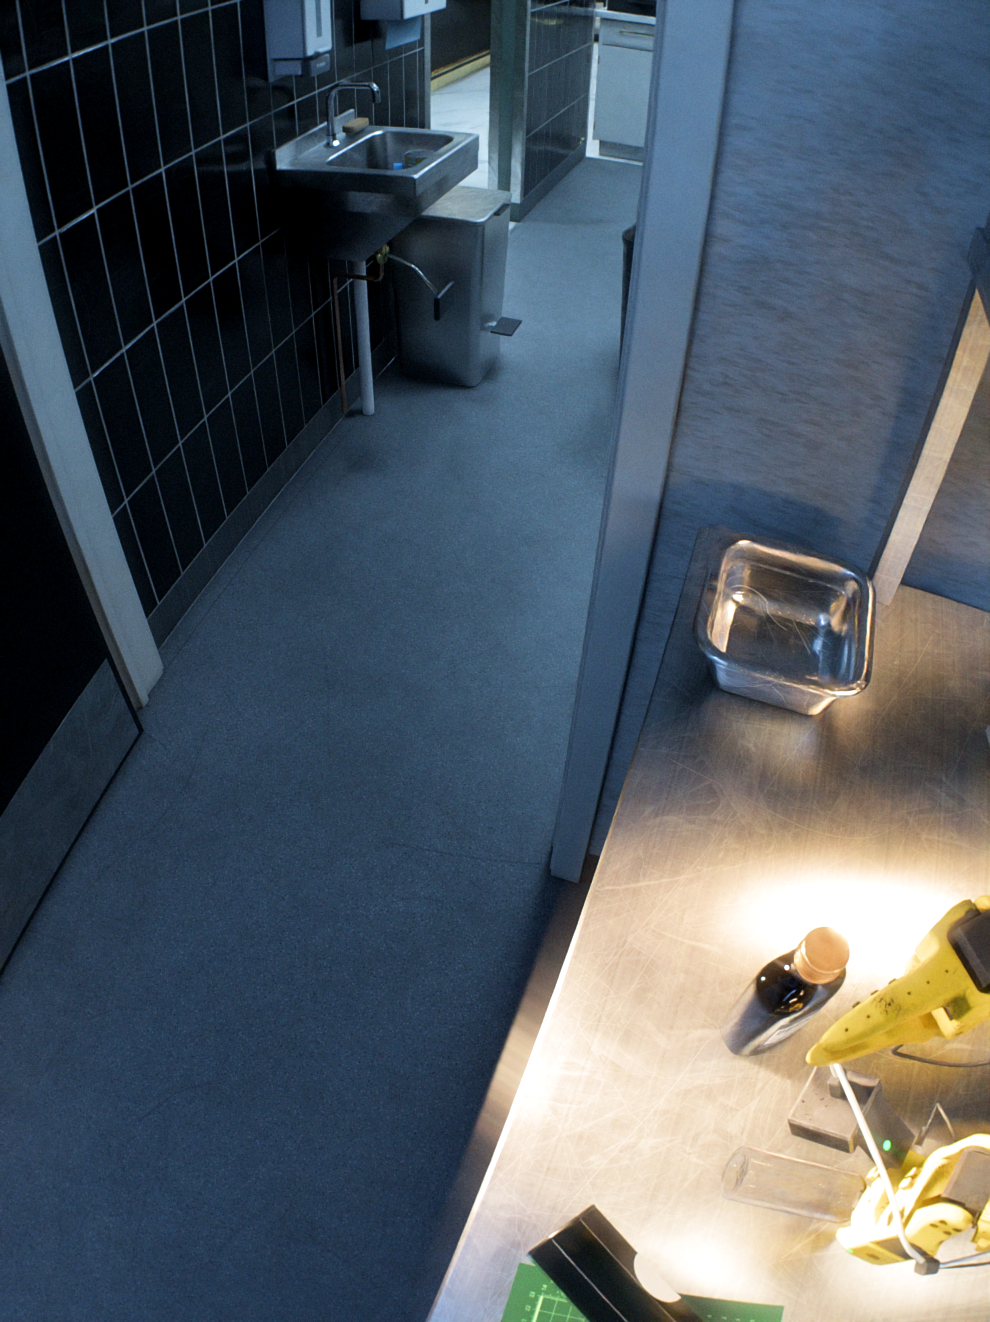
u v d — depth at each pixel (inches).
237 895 63.29
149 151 54.41
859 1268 18.05
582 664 47.86
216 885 63.73
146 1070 54.06
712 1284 18.18
